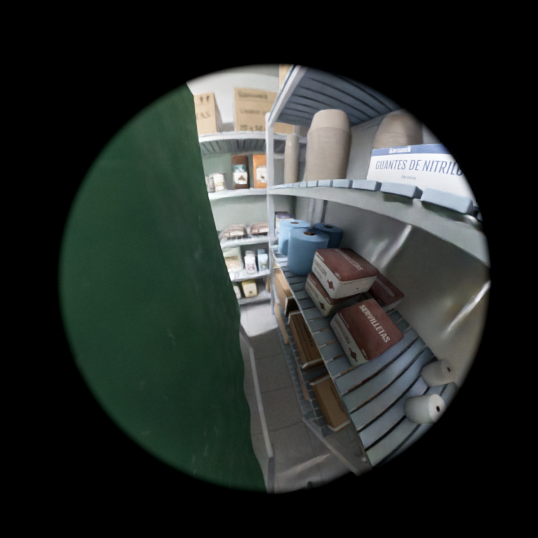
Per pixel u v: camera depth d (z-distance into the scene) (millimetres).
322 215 785
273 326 1375
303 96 190
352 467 111
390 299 322
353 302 393
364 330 250
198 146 176
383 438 109
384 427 127
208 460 56
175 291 122
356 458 131
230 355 274
